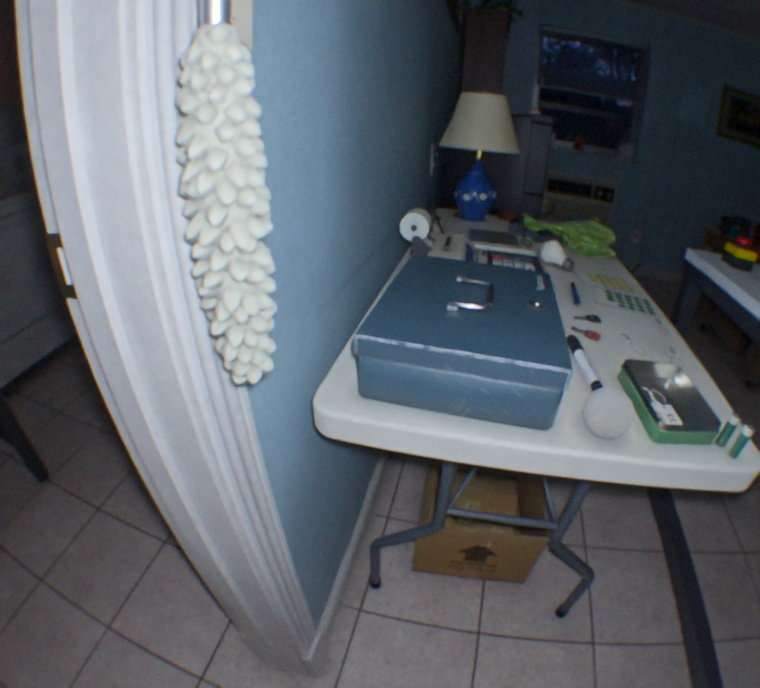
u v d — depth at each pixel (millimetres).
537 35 2461
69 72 171
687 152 2584
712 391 506
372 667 767
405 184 1032
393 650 806
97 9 152
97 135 195
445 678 744
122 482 1170
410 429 445
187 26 193
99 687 606
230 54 178
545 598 916
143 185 213
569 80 2611
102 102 183
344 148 555
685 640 615
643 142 2661
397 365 443
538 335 450
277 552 481
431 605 913
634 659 732
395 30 691
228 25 176
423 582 971
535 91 2788
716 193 2663
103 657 673
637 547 1026
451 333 446
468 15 1933
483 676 745
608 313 726
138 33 163
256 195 224
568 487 1255
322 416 467
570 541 1069
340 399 481
